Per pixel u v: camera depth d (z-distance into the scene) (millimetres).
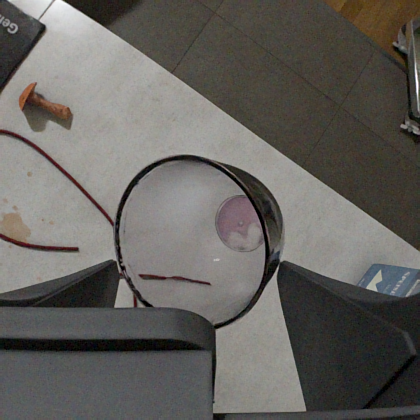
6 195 436
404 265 528
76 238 450
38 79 439
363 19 1482
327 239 507
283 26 1423
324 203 505
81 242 452
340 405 96
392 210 1516
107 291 137
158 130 465
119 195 458
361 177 1490
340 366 95
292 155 1439
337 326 96
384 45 1499
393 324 72
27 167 439
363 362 83
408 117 1427
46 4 438
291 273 136
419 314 64
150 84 463
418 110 1361
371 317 79
